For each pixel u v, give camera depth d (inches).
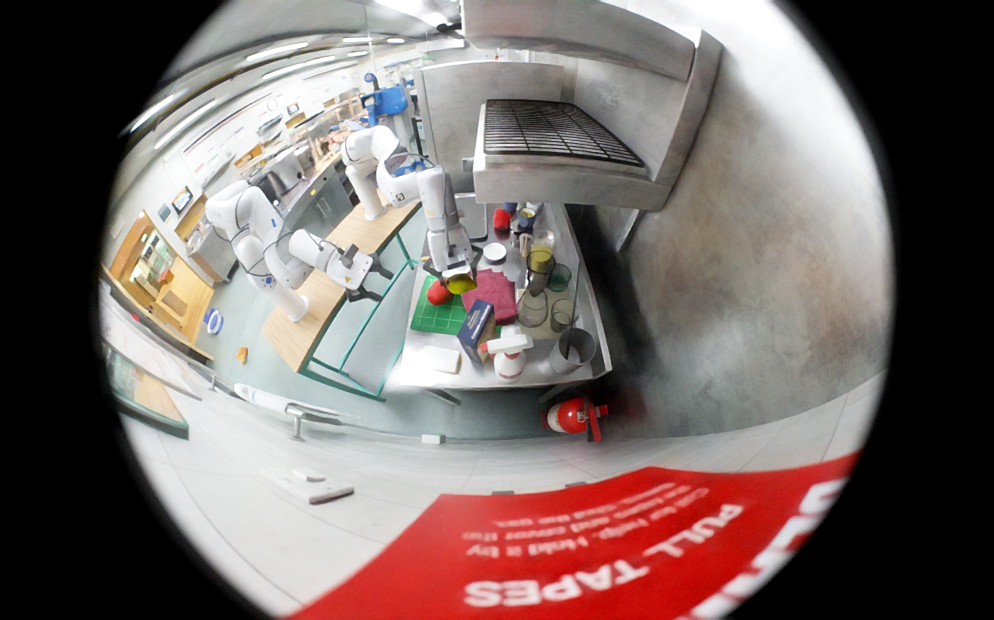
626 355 24.03
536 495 4.84
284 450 8.32
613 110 16.97
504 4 4.99
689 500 2.01
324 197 59.81
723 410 9.00
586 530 2.39
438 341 27.23
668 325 16.72
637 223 20.50
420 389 26.58
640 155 15.05
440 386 24.25
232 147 62.74
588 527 2.48
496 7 5.16
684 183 12.93
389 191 17.96
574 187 15.39
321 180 56.57
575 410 27.88
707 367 11.49
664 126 11.00
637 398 20.66
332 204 64.91
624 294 24.82
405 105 67.64
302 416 13.46
